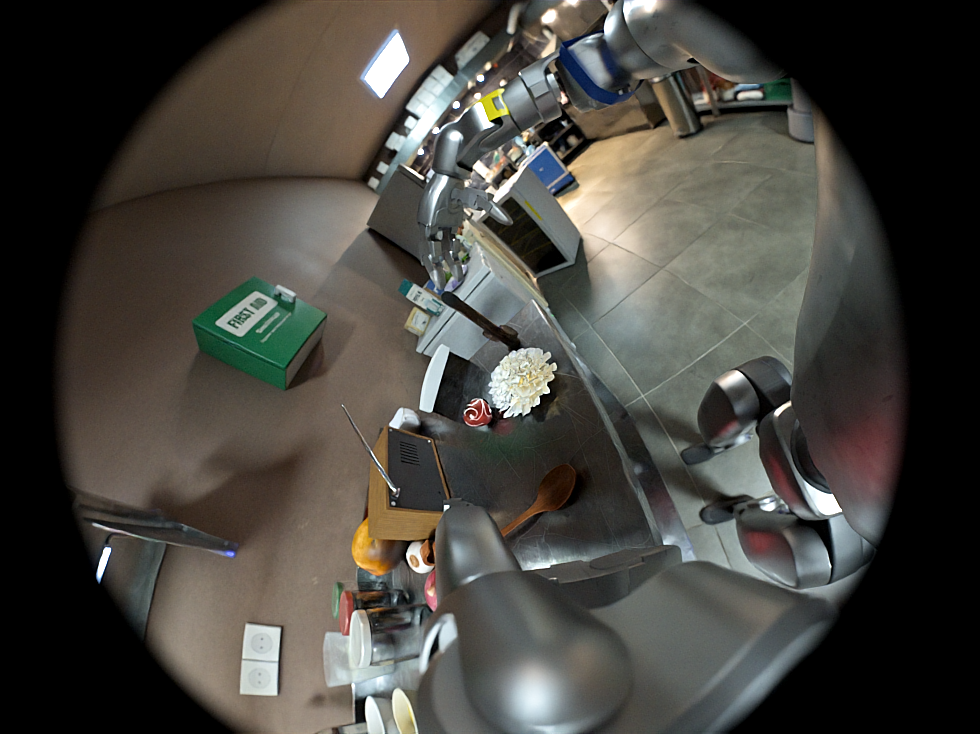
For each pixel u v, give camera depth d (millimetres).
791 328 363
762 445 130
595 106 107
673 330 811
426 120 1968
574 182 2250
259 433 434
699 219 781
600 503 161
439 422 482
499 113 137
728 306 605
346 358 806
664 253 951
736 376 188
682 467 595
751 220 513
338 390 704
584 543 153
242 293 458
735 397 183
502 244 1717
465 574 63
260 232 740
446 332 992
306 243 975
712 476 494
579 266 1552
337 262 1094
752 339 498
